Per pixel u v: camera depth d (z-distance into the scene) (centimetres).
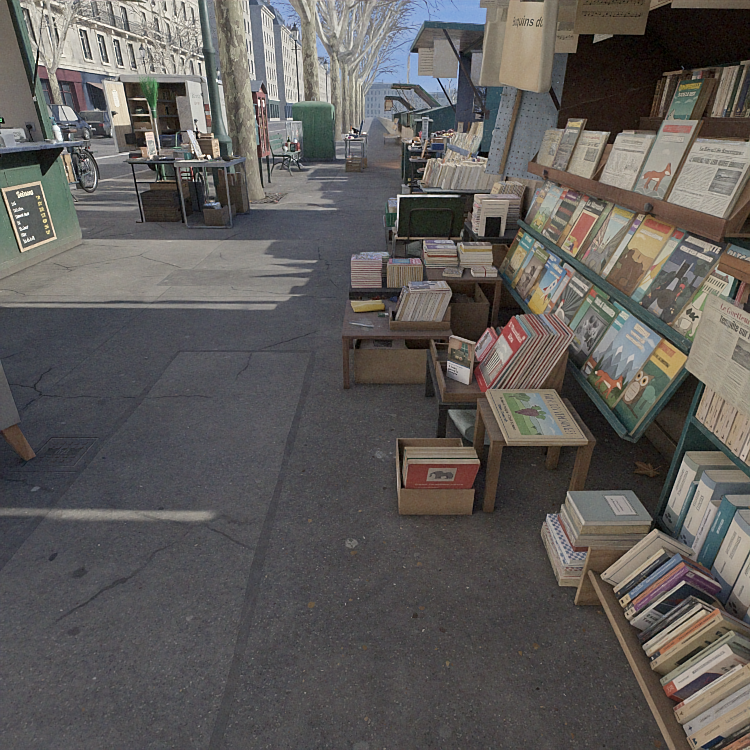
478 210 336.2
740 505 125.9
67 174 754.6
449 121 1059.0
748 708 93.4
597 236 220.9
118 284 401.6
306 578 147.9
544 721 113.3
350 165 1236.3
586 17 187.5
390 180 1058.2
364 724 112.6
